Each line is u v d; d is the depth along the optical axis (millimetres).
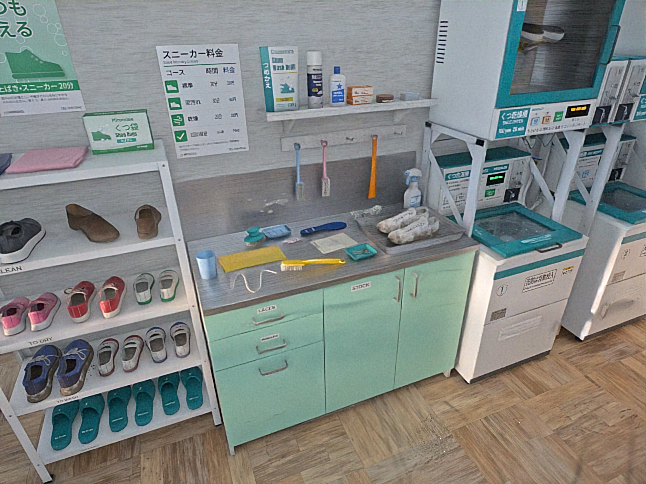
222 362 1553
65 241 1448
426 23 1834
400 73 1892
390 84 1897
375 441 1888
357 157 2000
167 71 1524
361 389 1952
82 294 1648
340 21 1687
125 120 1399
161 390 1959
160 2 1426
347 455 1828
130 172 1320
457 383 2186
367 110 1726
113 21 1399
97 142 1400
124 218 1615
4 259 1299
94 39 1401
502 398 2095
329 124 1868
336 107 1669
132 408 1897
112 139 1411
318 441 1891
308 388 1804
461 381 2198
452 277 1848
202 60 1552
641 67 1793
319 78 1642
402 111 1893
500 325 1981
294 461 1806
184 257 1518
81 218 1468
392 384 2029
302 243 1814
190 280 1569
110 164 1314
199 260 1521
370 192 2061
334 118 1865
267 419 1790
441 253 1724
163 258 1845
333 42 1714
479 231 1956
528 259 1834
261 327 1551
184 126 1631
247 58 1613
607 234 2138
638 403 2059
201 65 1559
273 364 1659
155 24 1449
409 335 1912
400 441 1886
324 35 1687
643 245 2168
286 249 1767
